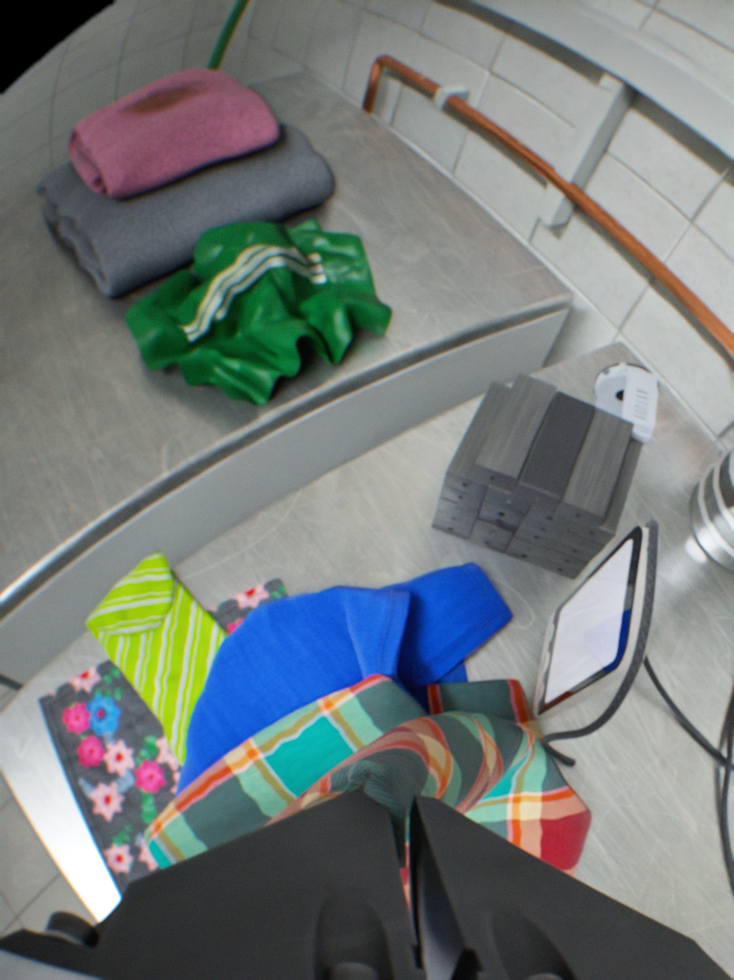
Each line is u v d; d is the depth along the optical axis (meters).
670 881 0.401
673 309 0.487
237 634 0.291
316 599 0.308
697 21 0.252
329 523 0.353
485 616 0.374
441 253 0.423
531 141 0.423
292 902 0.058
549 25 0.277
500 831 0.343
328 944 0.057
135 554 0.344
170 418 0.314
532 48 0.330
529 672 0.390
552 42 0.317
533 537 0.369
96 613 0.268
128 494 0.296
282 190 0.332
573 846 0.356
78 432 0.282
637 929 0.079
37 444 0.266
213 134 0.249
